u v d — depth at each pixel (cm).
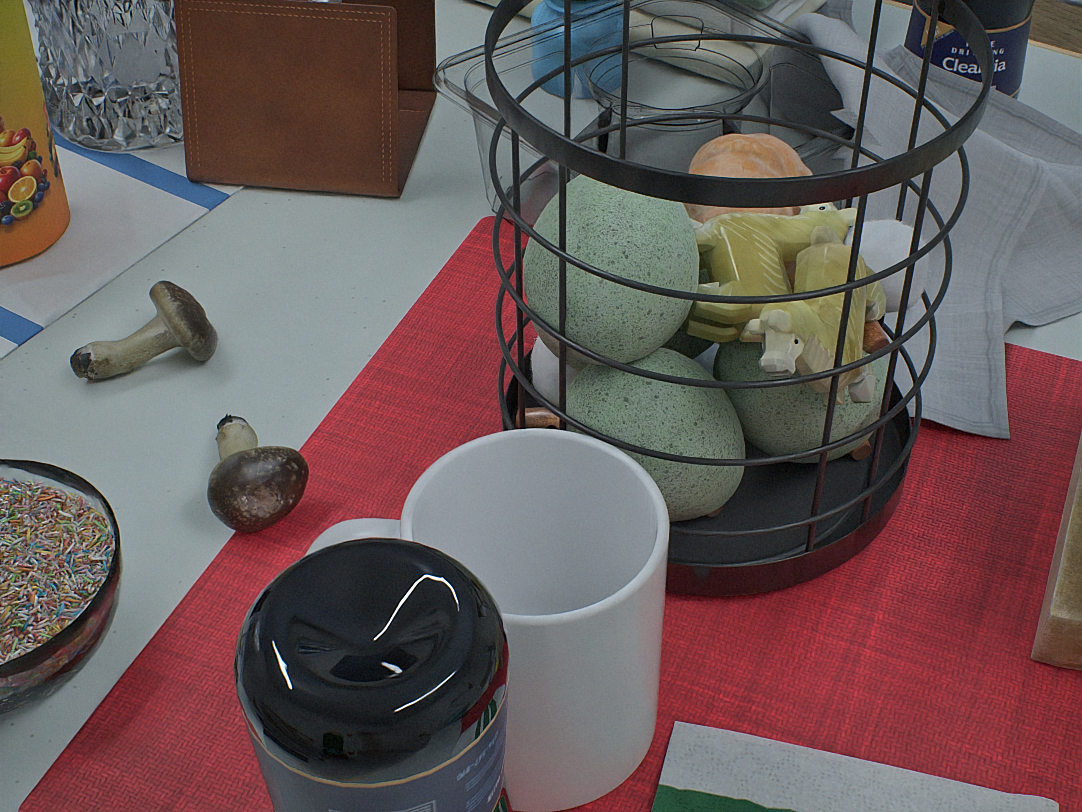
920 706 52.8
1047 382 64.9
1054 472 61.0
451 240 73.0
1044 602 55.4
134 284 70.7
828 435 51.5
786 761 50.8
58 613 51.6
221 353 67.1
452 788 34.7
